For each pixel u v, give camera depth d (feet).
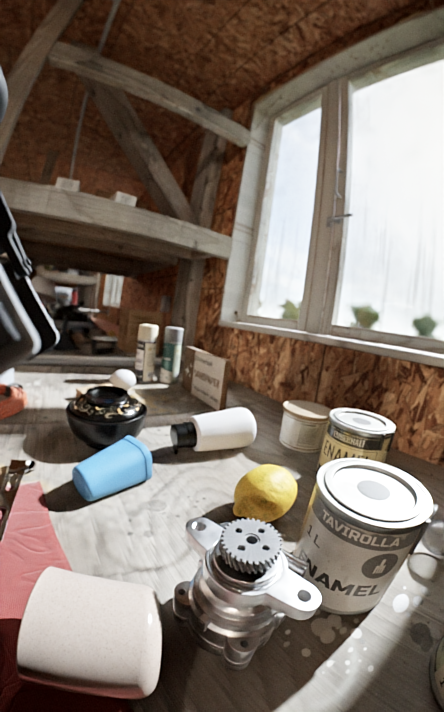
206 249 3.404
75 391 2.089
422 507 0.547
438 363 1.599
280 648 0.426
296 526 0.951
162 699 0.261
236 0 1.673
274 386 2.924
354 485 0.688
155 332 2.736
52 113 3.633
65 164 5.855
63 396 1.914
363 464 0.796
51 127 4.095
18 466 0.877
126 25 1.956
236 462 1.447
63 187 2.323
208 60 2.743
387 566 0.498
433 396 1.643
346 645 0.423
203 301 4.234
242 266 3.879
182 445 1.380
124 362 3.303
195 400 2.469
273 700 0.284
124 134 3.110
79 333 4.350
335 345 2.300
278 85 2.959
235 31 2.176
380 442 1.116
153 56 2.610
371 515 0.528
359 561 0.511
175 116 4.187
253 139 3.543
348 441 1.163
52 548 0.594
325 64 2.336
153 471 1.215
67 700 0.194
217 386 2.300
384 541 0.492
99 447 1.286
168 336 2.820
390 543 0.490
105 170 6.426
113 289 12.488
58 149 5.041
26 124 3.782
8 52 1.829
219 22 2.029
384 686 0.287
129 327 4.323
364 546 0.508
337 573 0.538
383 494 0.638
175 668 0.344
